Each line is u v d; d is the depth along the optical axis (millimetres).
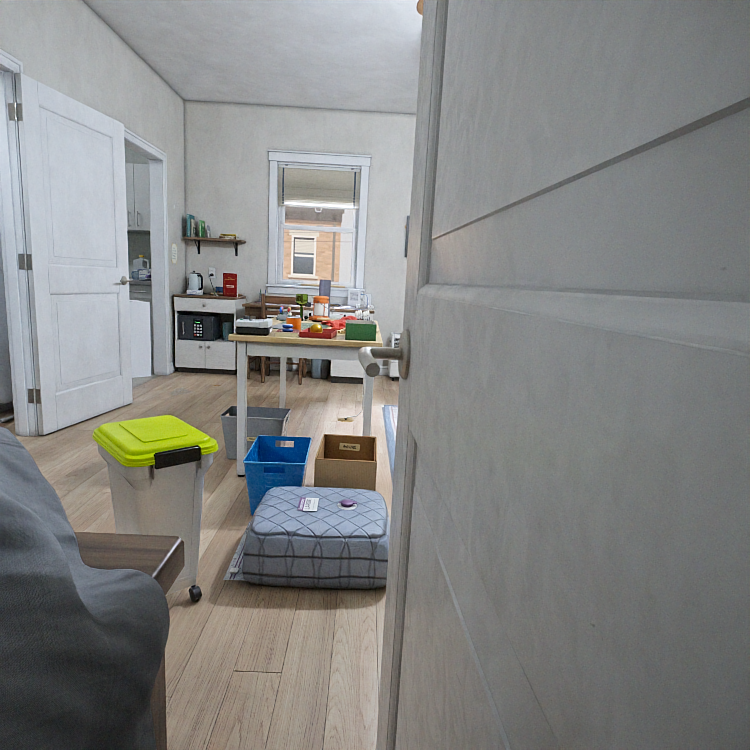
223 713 1212
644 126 158
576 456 189
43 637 208
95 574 281
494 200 313
